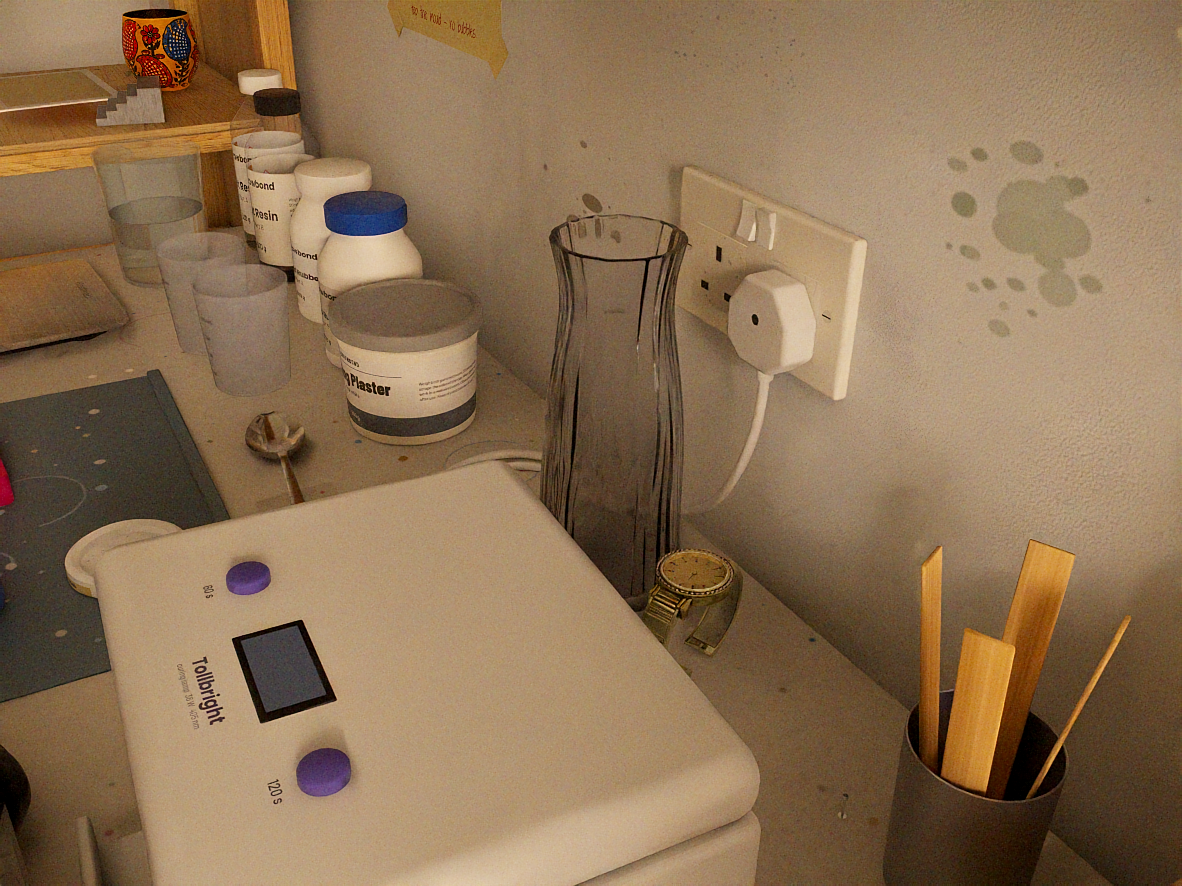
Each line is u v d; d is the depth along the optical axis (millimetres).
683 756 394
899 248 527
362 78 1086
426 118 975
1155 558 447
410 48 969
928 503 550
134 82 1359
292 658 434
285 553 496
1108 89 418
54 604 628
